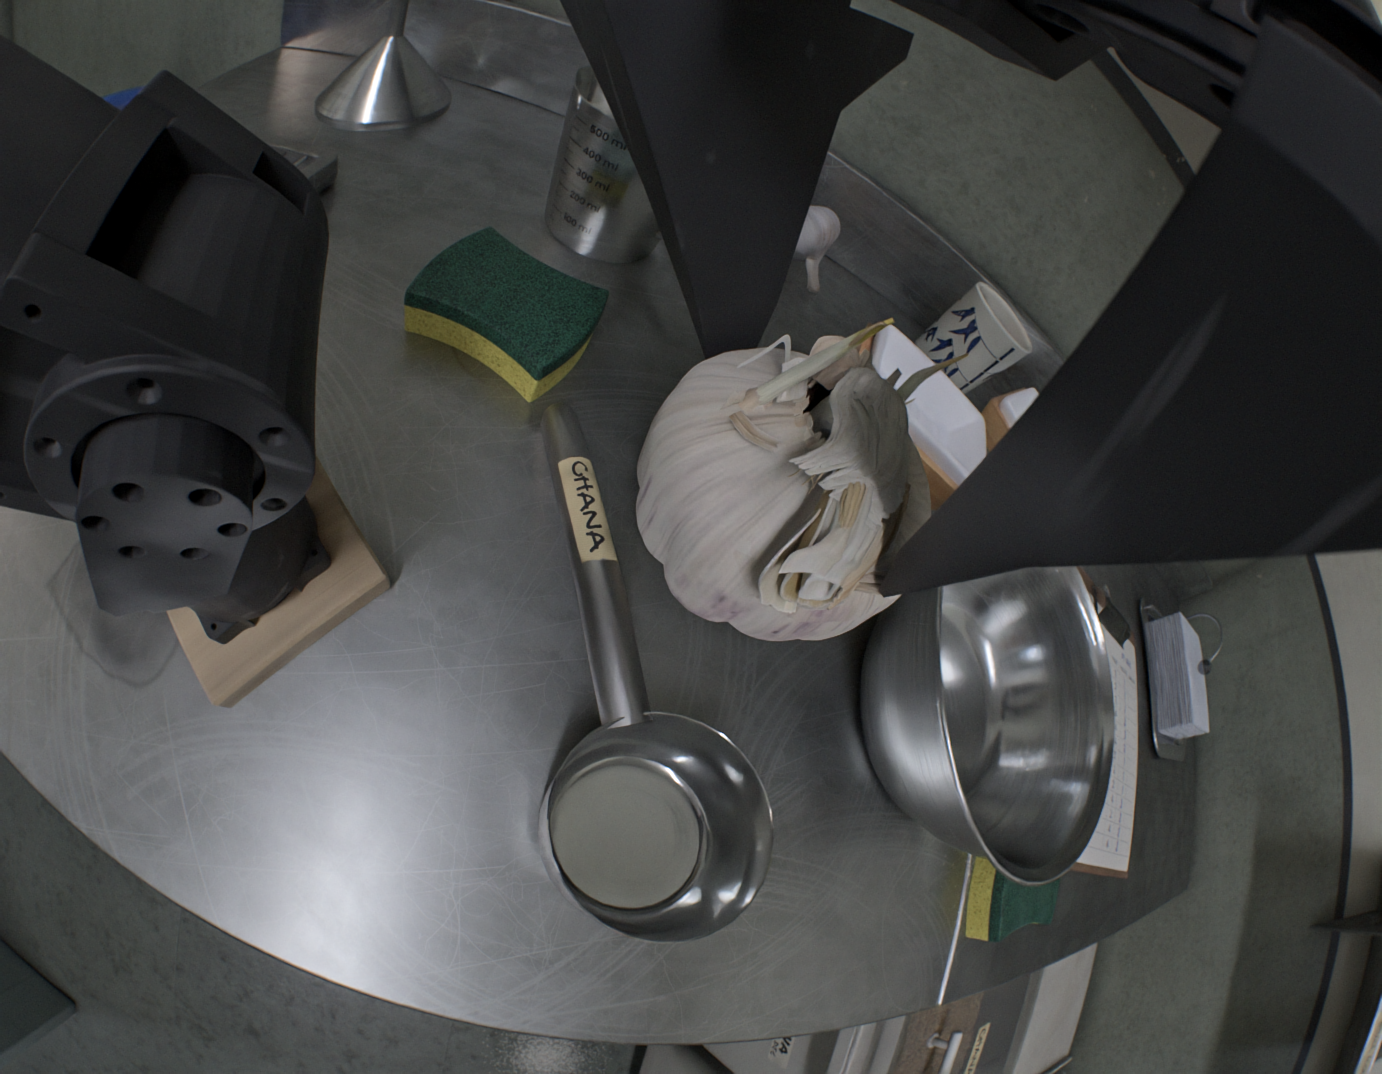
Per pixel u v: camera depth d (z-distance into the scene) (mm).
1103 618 436
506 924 145
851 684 255
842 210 381
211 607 103
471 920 140
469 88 313
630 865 165
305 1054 426
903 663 202
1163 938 431
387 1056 514
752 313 94
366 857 133
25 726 65
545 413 218
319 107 222
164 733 108
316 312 76
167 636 121
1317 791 294
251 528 67
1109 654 429
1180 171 221
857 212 378
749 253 83
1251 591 567
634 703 162
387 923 125
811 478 68
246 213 52
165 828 95
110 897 345
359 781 143
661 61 52
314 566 141
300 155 194
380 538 178
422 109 261
